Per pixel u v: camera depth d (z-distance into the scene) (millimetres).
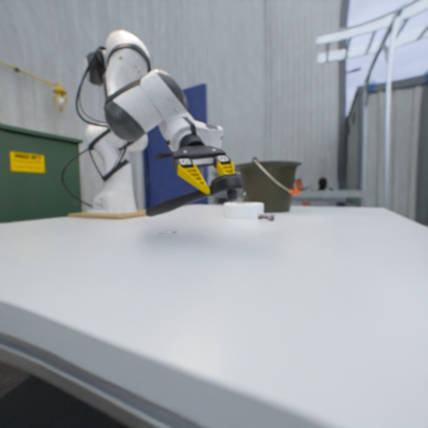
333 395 124
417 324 190
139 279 296
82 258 395
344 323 193
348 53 4163
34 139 1579
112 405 193
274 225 742
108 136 1051
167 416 178
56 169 1724
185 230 662
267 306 224
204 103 2650
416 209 5703
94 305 229
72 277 306
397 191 5847
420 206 5663
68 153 1805
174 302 233
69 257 401
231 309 218
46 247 476
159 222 847
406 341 169
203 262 361
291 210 1304
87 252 434
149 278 299
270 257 386
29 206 1562
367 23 3543
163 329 188
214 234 594
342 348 162
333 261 363
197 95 2691
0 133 1410
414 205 5734
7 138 1440
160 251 432
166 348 165
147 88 532
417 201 5685
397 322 192
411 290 253
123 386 171
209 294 250
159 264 355
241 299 238
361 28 3571
